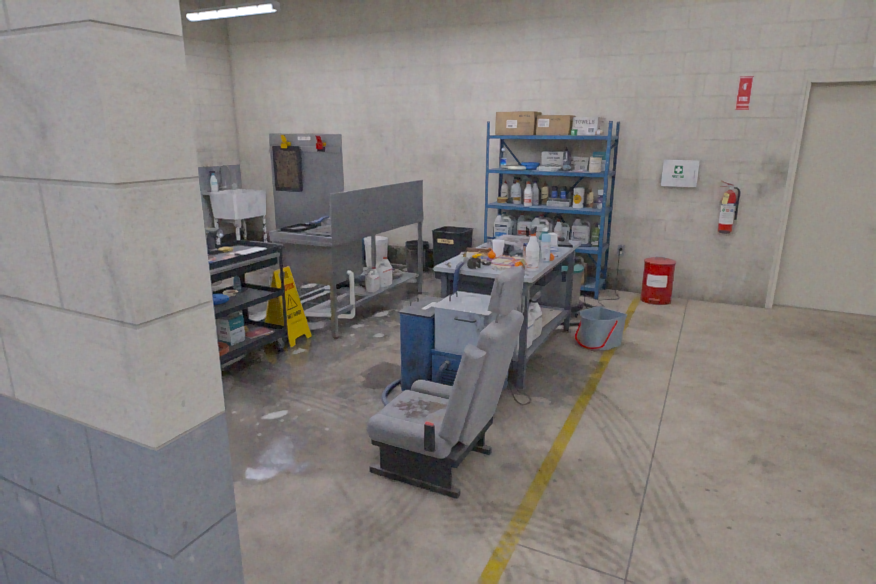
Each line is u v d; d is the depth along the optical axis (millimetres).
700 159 5541
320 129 7435
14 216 884
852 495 2719
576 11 5709
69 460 997
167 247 844
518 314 2701
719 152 5453
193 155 865
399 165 7044
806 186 5340
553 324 4512
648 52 5512
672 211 5770
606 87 5759
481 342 2445
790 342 4695
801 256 5499
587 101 5874
